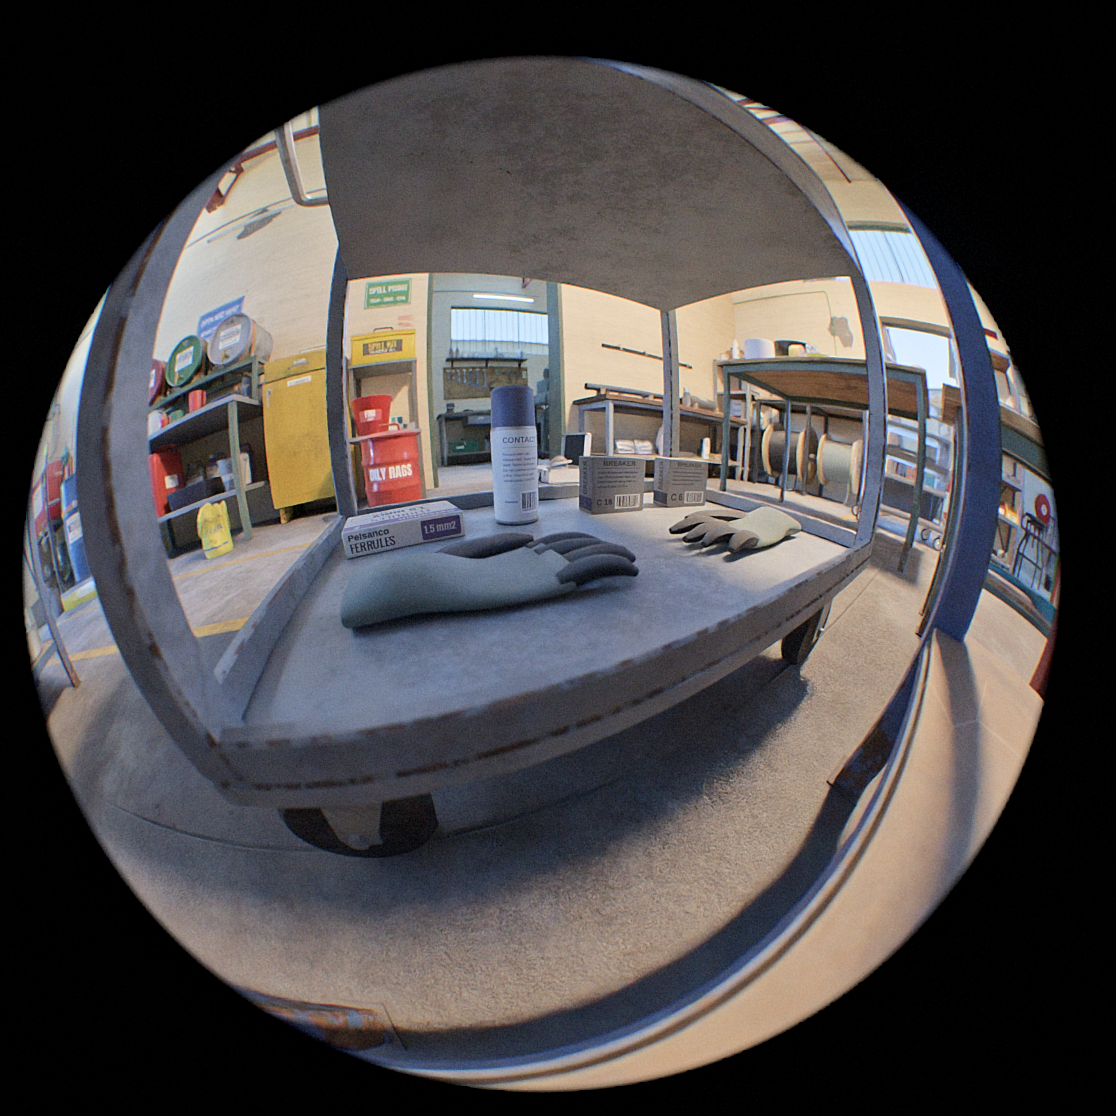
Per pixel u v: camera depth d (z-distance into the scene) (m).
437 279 3.901
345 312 0.305
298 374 1.289
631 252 0.282
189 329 0.810
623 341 2.383
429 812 0.171
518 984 0.081
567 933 0.125
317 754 0.077
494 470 0.383
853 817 0.139
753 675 0.374
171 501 0.931
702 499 0.514
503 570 0.228
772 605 0.154
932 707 0.058
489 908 0.145
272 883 0.107
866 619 0.448
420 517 0.334
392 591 0.176
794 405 2.244
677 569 0.258
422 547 0.331
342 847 0.150
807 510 1.584
